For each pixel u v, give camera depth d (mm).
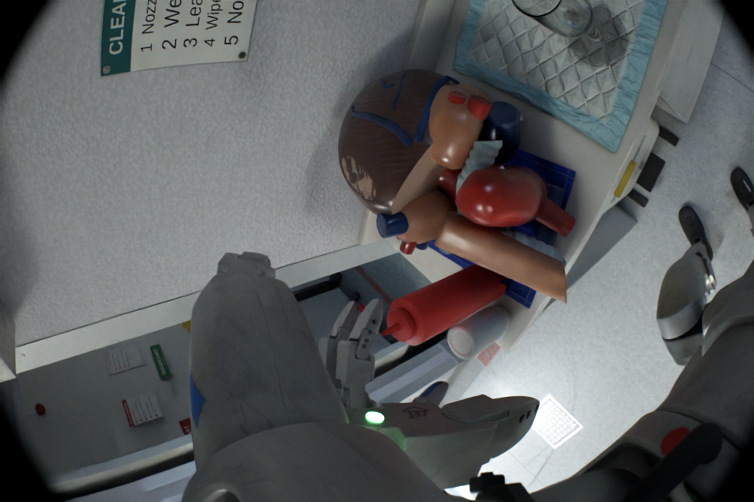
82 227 299
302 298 2346
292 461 54
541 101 370
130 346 2224
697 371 58
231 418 71
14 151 200
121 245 347
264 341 92
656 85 264
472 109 316
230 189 410
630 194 1032
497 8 369
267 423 71
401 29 414
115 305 380
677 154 872
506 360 1628
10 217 224
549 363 1443
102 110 252
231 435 67
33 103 193
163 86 284
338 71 403
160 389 2066
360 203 576
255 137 390
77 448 1457
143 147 306
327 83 405
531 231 426
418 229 381
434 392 369
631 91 286
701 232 832
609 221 951
